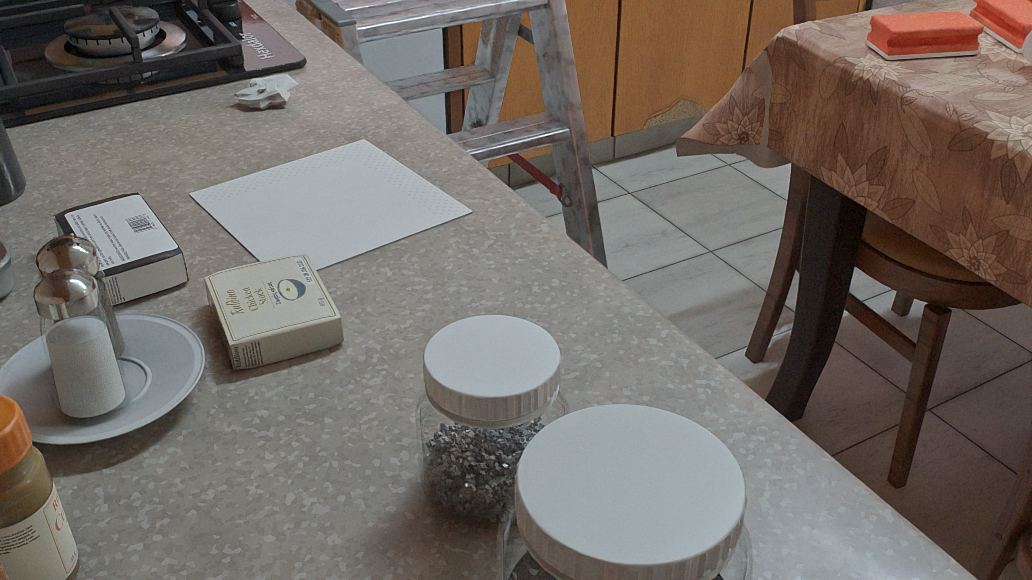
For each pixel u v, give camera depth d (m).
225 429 0.588
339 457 0.569
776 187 2.794
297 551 0.512
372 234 0.768
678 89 2.835
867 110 1.476
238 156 0.879
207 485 0.550
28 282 0.715
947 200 1.393
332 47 1.097
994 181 1.313
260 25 1.132
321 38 1.120
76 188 0.831
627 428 0.417
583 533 0.369
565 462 0.400
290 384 0.622
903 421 1.788
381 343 0.657
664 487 0.389
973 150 1.324
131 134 0.916
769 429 0.590
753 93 1.669
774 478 0.557
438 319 0.680
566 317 0.682
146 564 0.504
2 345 0.653
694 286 2.385
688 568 0.362
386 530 0.525
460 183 0.839
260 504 0.539
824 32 1.559
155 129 0.925
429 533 0.523
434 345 0.512
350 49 1.633
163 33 1.112
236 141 0.904
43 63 1.039
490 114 2.133
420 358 0.645
